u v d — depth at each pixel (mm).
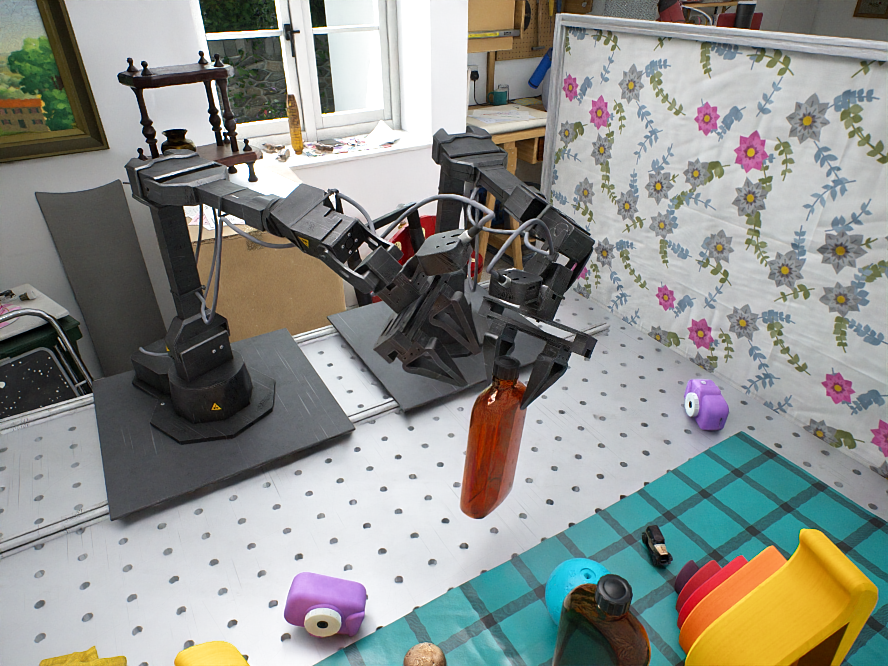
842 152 851
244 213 691
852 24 4746
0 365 1784
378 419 1052
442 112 2772
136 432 986
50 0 1823
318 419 1013
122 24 1976
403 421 1048
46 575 785
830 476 932
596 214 1322
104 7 1930
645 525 851
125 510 845
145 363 1064
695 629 662
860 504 884
